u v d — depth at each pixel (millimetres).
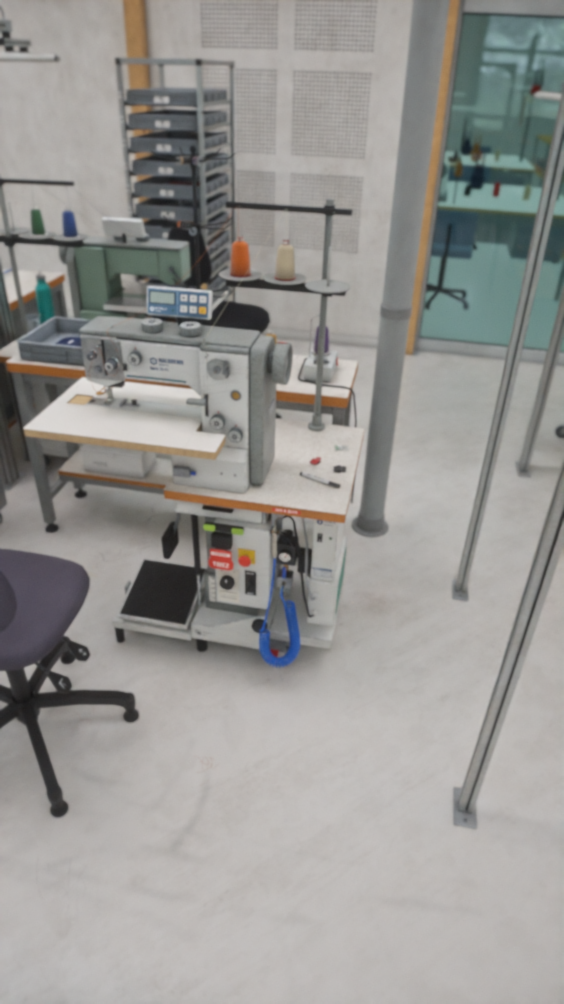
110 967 1506
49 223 4910
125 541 2873
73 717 2096
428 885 1685
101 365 1846
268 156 4361
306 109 4163
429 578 2719
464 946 1563
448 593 2644
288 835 1791
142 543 2865
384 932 1588
